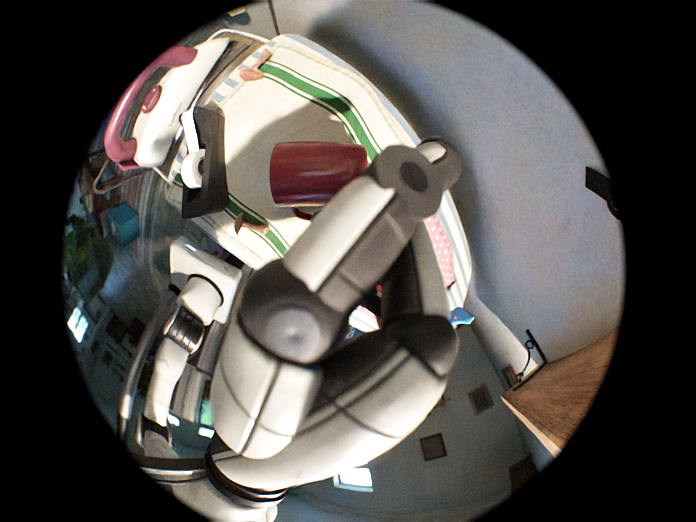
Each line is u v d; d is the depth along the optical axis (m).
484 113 0.076
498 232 0.235
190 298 0.341
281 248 0.263
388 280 0.052
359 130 0.167
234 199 0.200
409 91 0.138
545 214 0.086
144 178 0.494
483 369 1.184
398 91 0.154
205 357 0.406
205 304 0.384
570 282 0.065
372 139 0.176
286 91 0.116
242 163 0.170
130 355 1.437
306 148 0.126
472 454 0.524
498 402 0.783
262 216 0.226
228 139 0.141
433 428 1.120
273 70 0.086
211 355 0.435
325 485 1.026
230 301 0.494
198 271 0.392
